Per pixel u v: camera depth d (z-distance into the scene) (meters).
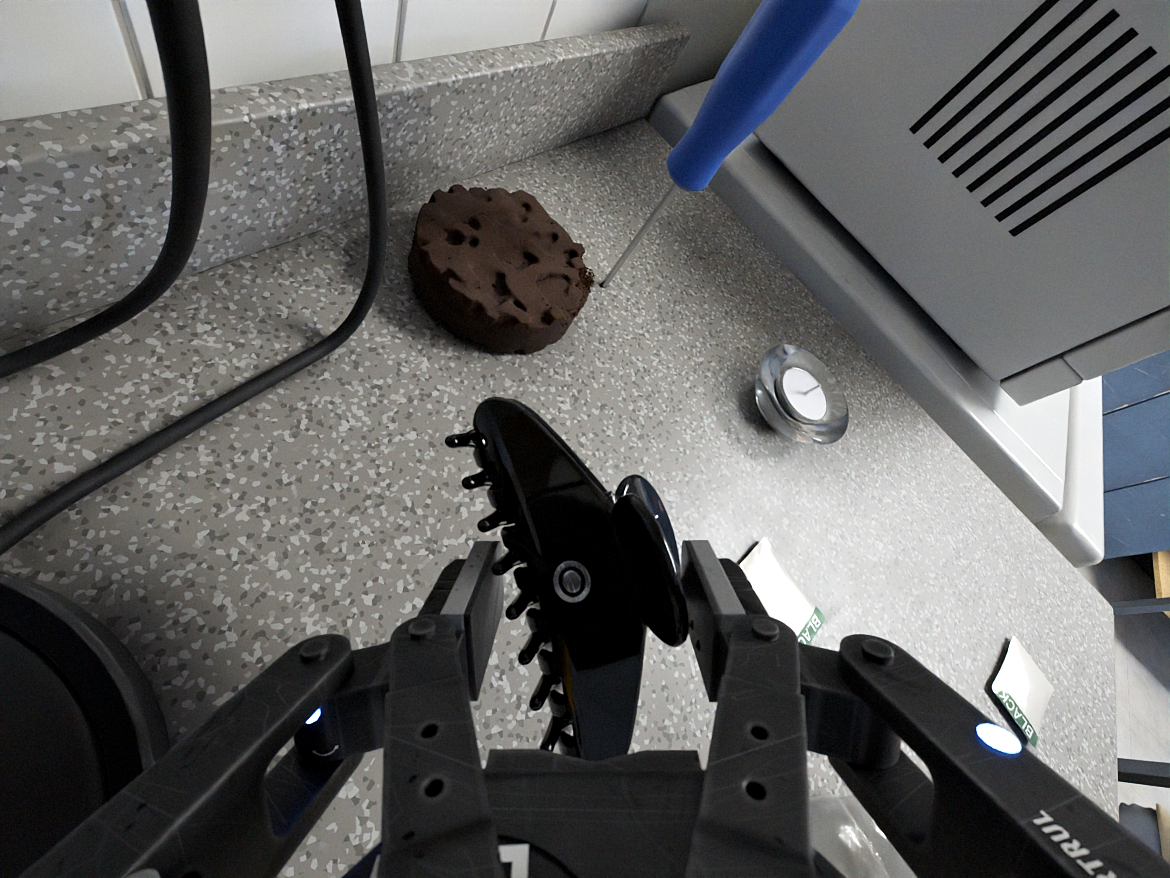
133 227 0.182
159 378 0.197
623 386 0.297
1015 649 0.339
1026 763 0.069
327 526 0.200
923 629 0.316
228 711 0.080
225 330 0.215
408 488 0.219
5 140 0.143
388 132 0.236
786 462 0.328
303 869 0.157
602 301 0.319
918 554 0.345
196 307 0.214
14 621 0.141
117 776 0.137
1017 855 0.061
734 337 0.361
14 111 0.157
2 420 0.172
